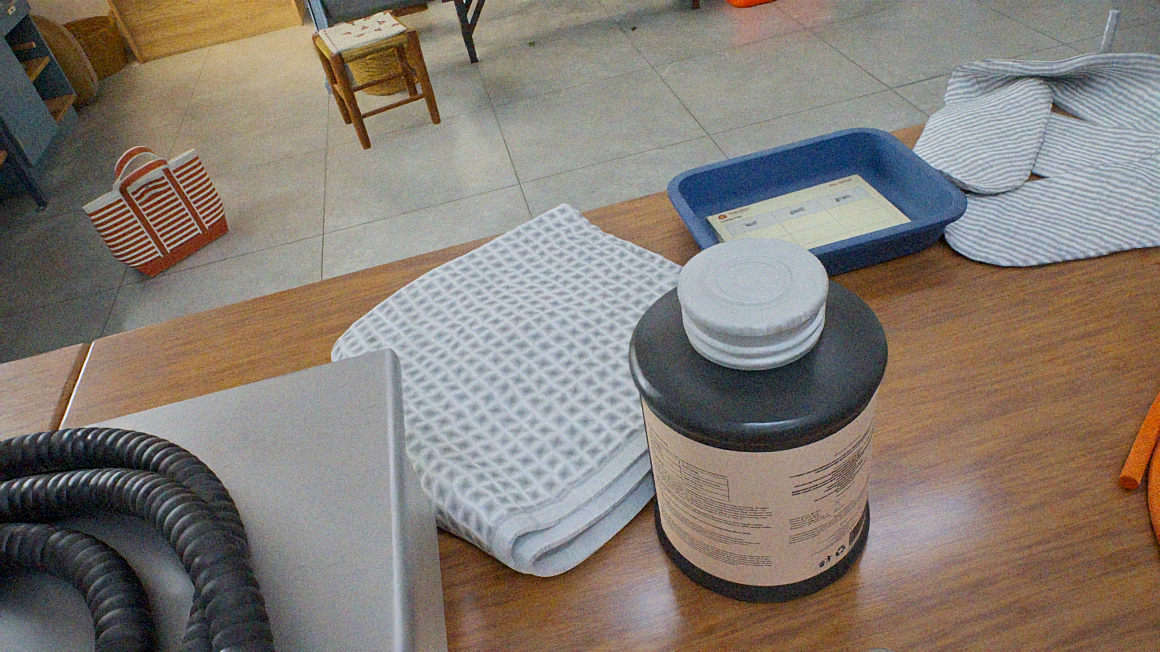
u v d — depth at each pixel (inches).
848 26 117.42
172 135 125.83
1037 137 20.88
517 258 19.60
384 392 11.26
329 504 9.86
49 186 118.36
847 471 11.20
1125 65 21.21
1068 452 13.88
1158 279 16.74
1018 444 14.16
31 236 106.87
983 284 17.45
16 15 122.00
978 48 105.67
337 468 10.30
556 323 17.13
